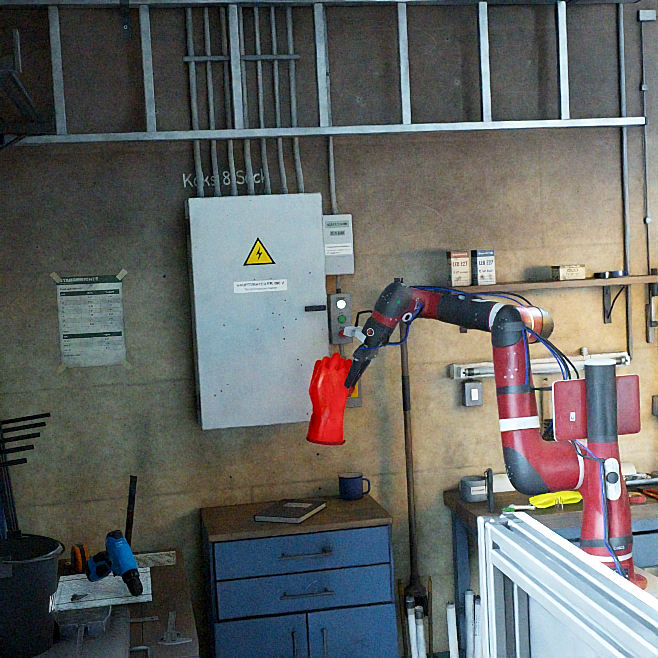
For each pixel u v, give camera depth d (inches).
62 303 137.07
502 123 141.56
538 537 20.39
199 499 141.97
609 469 111.10
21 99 134.63
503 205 147.13
